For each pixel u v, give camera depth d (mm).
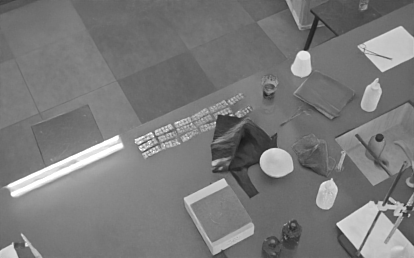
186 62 4150
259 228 2407
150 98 3967
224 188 2384
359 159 2840
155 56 4194
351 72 2889
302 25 4263
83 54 4229
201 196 2399
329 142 2648
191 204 2345
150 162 2615
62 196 2527
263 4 4477
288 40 4245
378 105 2763
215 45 4239
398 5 4419
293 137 2670
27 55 4240
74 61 4191
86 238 2406
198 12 4449
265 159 2572
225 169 2560
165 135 2700
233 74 4070
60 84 4067
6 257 2339
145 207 2482
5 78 4115
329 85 2823
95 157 2641
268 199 2486
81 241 2399
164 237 2397
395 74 2872
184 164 2603
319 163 2560
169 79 4062
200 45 4244
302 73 2870
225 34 4302
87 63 4175
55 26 4408
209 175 2565
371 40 3011
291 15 4396
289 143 2652
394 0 4453
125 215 2463
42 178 2584
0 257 2340
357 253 2291
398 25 3068
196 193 2408
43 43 4307
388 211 2435
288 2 4464
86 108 3159
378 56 2945
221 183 2432
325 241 2365
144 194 2520
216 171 2568
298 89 2803
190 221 2436
